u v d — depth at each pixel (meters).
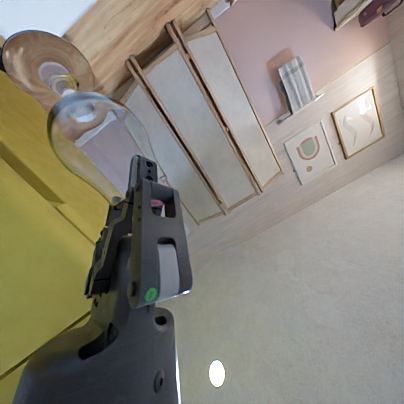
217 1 1.082
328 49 1.204
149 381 0.055
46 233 0.277
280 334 0.864
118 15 0.786
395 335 0.642
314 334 0.785
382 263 0.866
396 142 1.441
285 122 1.362
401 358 0.591
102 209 0.520
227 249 1.768
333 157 1.452
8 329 0.294
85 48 0.829
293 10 1.126
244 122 1.257
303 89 1.212
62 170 0.457
